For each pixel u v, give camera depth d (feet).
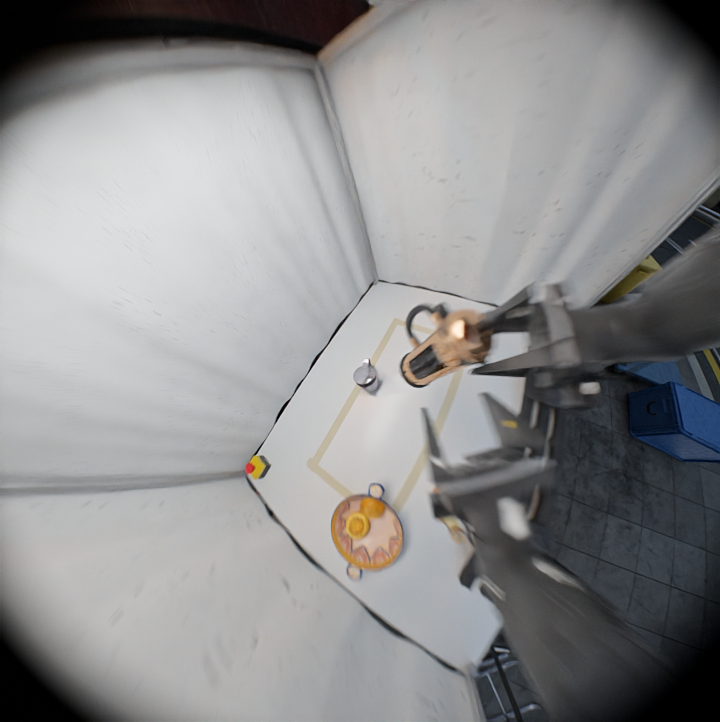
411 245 1.996
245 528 1.054
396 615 0.686
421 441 1.481
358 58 0.496
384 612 0.716
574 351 0.272
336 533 1.061
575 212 0.719
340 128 1.032
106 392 0.505
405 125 0.856
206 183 0.624
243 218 0.929
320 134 0.990
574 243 0.893
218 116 0.457
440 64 0.417
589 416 2.301
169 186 0.490
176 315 0.808
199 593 0.400
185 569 0.472
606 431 1.998
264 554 0.897
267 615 0.488
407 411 1.674
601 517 1.338
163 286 0.686
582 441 2.152
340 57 0.502
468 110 0.601
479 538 0.282
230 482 1.434
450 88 0.522
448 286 2.282
